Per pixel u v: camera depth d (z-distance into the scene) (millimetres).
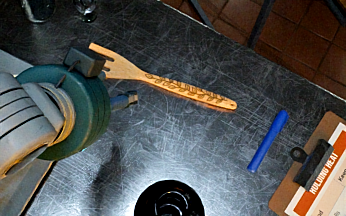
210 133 847
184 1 2007
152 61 887
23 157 371
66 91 465
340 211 813
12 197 770
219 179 818
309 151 849
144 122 842
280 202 810
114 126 834
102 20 909
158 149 827
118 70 866
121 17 915
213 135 846
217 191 810
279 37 1986
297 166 837
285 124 867
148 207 725
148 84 870
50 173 794
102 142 822
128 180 802
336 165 843
